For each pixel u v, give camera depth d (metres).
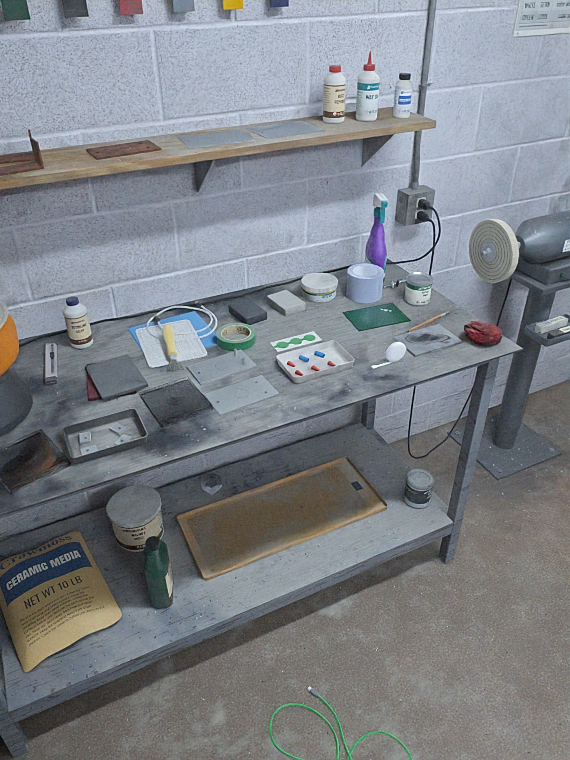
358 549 1.894
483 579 2.062
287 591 1.773
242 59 1.541
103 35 1.381
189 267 1.776
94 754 1.626
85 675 1.574
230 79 1.553
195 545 1.907
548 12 1.858
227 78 1.548
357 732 1.666
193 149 1.436
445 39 1.758
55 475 1.227
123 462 1.257
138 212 1.626
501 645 1.869
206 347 1.611
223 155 1.440
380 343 1.621
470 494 2.379
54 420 1.369
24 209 1.498
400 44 1.705
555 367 2.884
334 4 1.570
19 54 1.330
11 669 1.588
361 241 2.004
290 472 2.171
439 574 2.080
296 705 1.722
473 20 1.766
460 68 1.829
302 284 1.805
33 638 1.601
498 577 2.068
